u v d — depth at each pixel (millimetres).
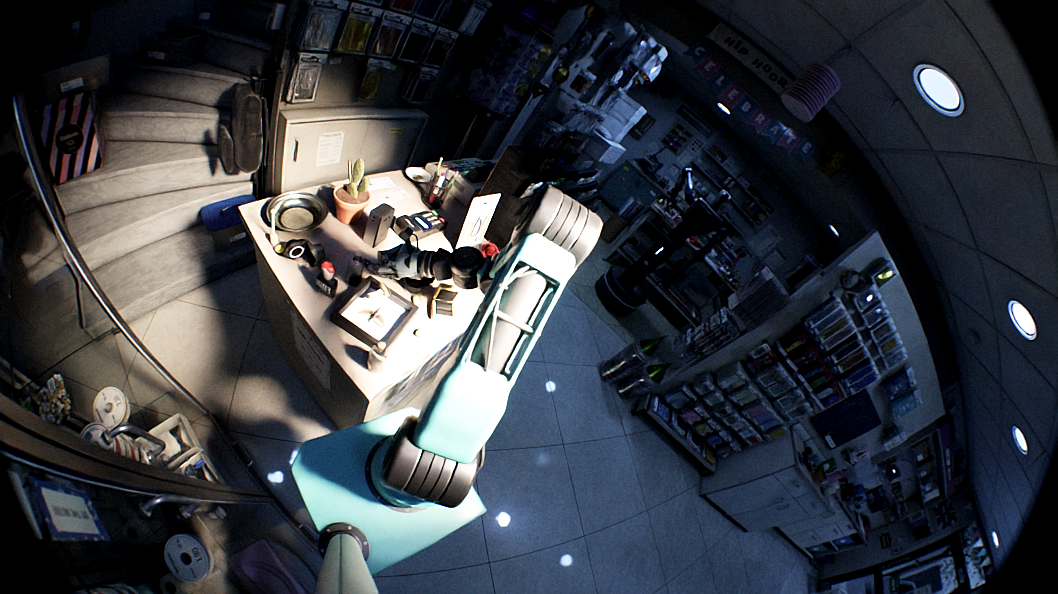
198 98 815
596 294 3023
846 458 1496
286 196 676
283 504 796
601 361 2409
